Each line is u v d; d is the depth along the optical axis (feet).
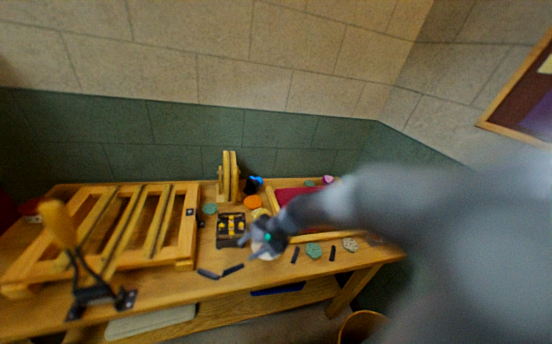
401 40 2.966
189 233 2.193
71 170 2.808
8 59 2.010
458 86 2.486
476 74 2.315
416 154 3.012
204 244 2.382
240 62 2.574
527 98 1.921
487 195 0.266
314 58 2.788
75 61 2.151
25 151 2.522
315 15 2.489
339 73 3.011
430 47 2.803
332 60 2.870
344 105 3.363
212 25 2.279
